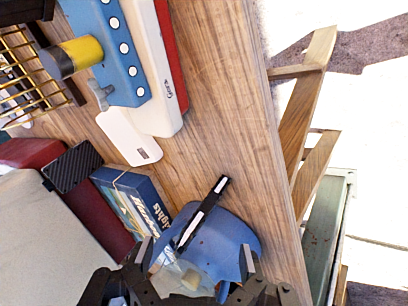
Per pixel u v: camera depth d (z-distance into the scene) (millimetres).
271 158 235
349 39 776
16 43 360
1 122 485
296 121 560
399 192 994
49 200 410
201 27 192
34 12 235
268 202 276
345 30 767
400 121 839
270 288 177
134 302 157
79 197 514
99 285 162
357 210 1156
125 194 378
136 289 155
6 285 351
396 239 1139
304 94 610
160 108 214
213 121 246
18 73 394
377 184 1023
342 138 983
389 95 810
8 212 358
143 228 432
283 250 319
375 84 812
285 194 263
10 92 453
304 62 702
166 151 323
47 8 239
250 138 234
